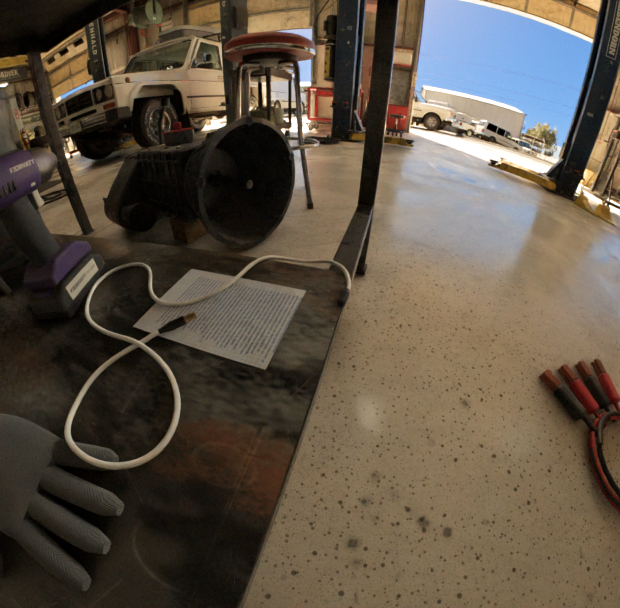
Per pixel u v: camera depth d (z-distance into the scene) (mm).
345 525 296
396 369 494
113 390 212
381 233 931
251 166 823
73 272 283
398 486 335
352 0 1888
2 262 404
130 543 123
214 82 3308
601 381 435
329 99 5632
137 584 104
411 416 421
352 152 2336
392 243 876
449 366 500
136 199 834
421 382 472
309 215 1029
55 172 3079
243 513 151
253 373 239
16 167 171
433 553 260
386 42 349
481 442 378
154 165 720
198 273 354
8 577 73
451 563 247
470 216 1171
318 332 280
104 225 1012
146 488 154
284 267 369
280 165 805
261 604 215
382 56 370
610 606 133
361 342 543
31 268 244
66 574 87
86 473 152
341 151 2348
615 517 234
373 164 528
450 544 267
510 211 1349
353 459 367
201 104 3273
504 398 440
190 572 117
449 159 2699
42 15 290
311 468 356
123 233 931
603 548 205
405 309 624
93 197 1418
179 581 111
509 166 2489
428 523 292
